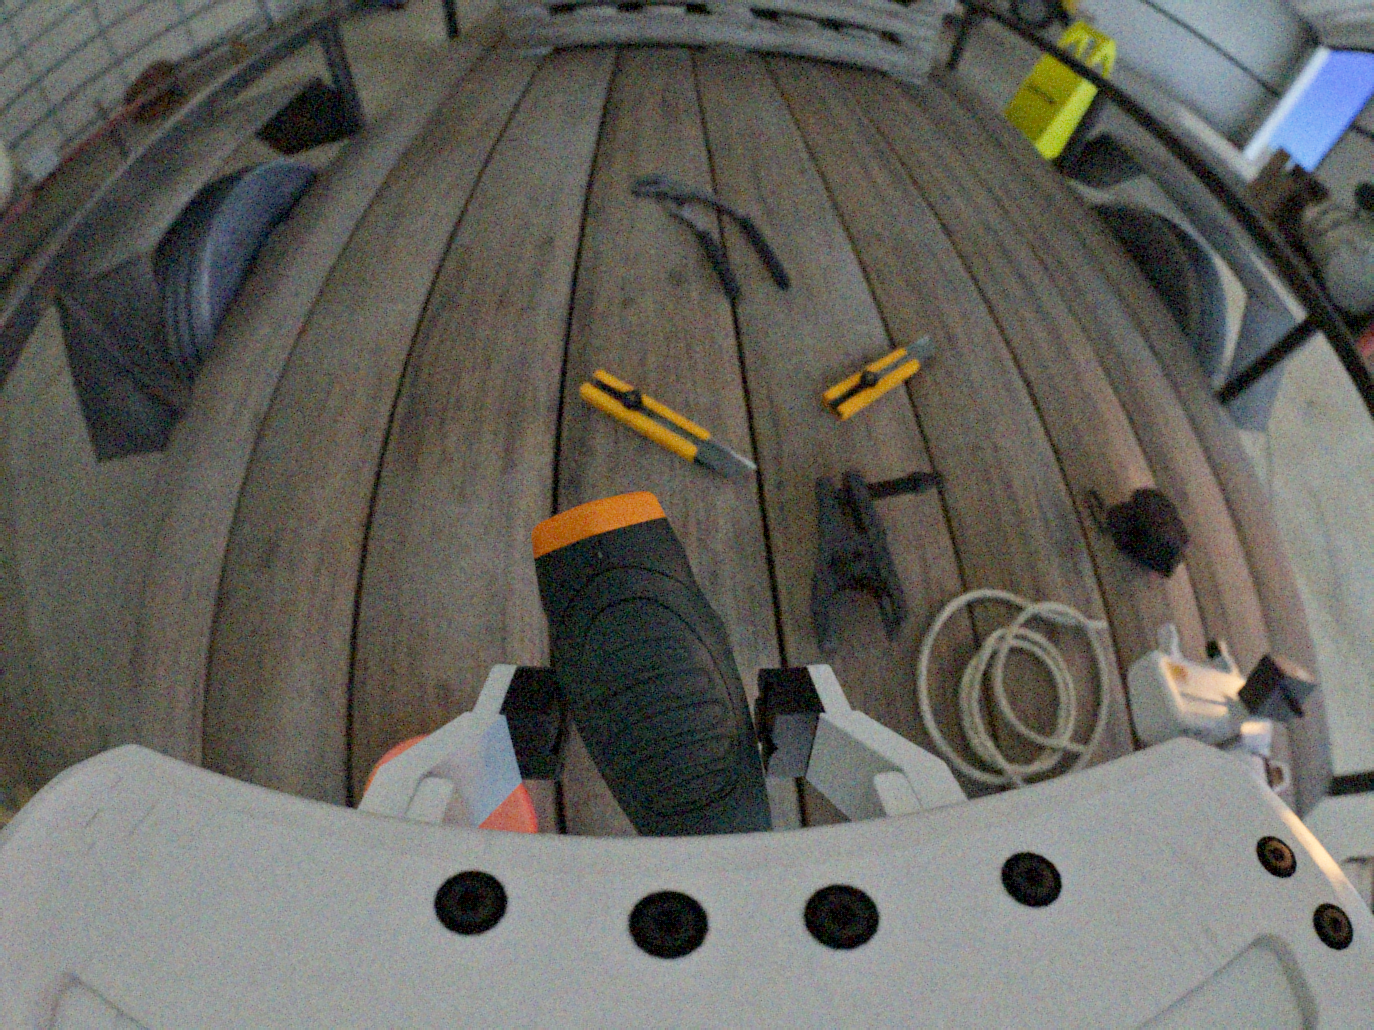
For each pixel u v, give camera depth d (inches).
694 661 3.20
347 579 15.73
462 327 21.01
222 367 18.46
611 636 3.10
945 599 18.54
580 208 25.56
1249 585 21.39
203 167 16.35
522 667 3.69
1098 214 39.28
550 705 3.31
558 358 20.84
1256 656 19.47
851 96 39.64
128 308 13.94
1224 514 23.24
